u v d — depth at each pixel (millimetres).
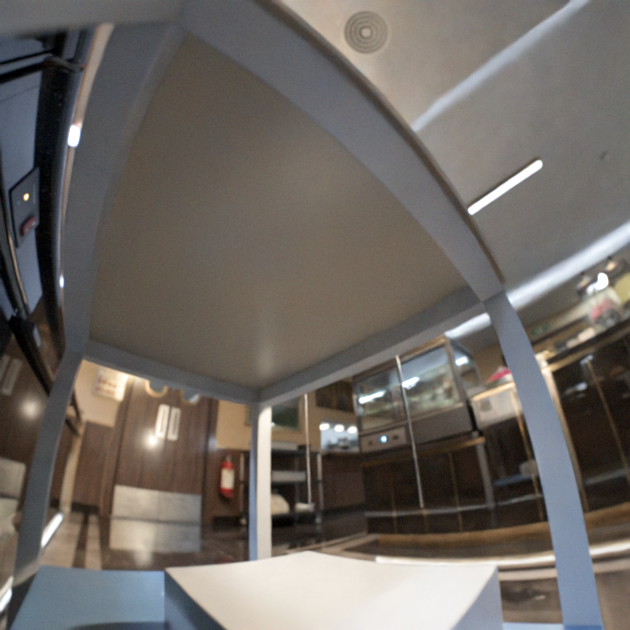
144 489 2185
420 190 268
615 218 2202
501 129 1653
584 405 895
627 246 2294
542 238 2614
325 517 3109
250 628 155
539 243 2684
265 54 156
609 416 781
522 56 1137
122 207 308
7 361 344
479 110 1555
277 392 831
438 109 1598
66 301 390
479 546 1026
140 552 1081
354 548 1479
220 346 639
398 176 255
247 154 273
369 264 431
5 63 105
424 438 1511
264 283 459
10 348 348
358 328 594
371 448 1774
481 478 1160
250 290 473
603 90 1138
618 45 835
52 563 605
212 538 1737
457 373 1506
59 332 634
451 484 1271
